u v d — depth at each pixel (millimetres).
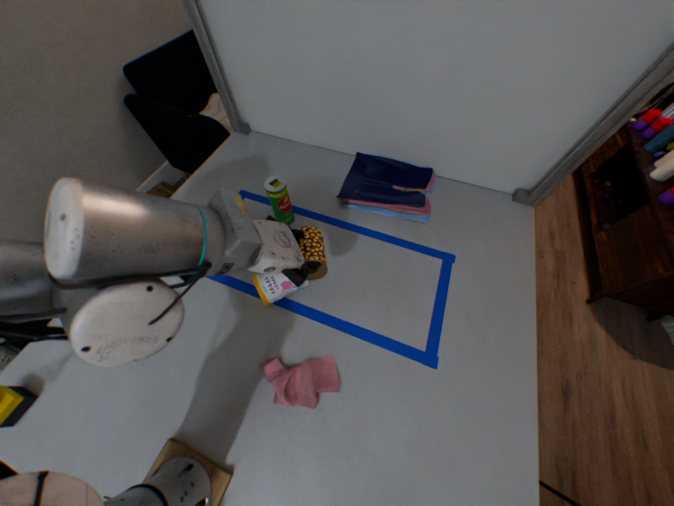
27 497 228
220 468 528
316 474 531
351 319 699
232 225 307
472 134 805
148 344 273
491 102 714
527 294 727
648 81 542
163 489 430
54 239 206
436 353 649
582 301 1463
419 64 704
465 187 948
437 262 786
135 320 256
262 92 969
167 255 263
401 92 782
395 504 505
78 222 203
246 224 326
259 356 653
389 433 565
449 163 919
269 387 616
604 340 1350
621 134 1548
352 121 927
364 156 1011
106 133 1500
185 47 1568
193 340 677
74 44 1256
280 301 729
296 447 555
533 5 540
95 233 211
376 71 760
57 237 202
